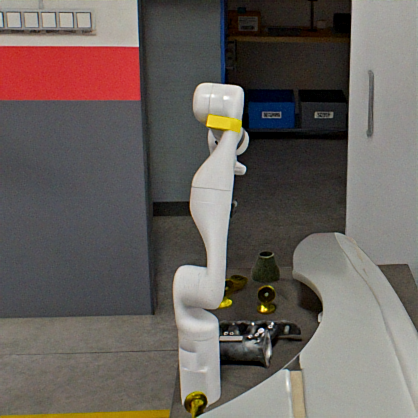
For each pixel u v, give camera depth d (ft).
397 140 12.643
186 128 16.508
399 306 7.158
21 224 12.196
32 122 11.810
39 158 11.971
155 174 16.662
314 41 21.387
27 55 11.540
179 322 6.085
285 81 23.542
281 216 17.251
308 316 7.734
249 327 7.147
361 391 5.854
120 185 12.287
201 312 6.262
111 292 12.730
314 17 23.173
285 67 23.430
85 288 12.642
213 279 6.020
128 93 11.930
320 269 7.626
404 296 8.220
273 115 21.961
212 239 6.045
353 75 12.246
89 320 12.658
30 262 12.381
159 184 16.733
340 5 23.200
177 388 6.482
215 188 6.063
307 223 16.944
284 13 23.002
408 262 13.247
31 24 11.256
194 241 15.793
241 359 6.803
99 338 12.159
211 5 15.921
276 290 8.218
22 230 12.224
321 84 23.740
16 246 12.276
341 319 6.706
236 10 21.921
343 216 17.410
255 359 6.792
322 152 21.748
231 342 6.791
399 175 12.807
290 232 16.446
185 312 6.122
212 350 6.207
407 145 12.692
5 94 11.636
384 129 12.559
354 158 12.608
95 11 11.533
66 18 11.308
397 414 5.620
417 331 7.553
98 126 11.988
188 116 16.447
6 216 12.125
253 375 6.722
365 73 12.268
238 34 21.324
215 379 6.296
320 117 22.193
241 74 23.276
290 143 22.417
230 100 6.112
